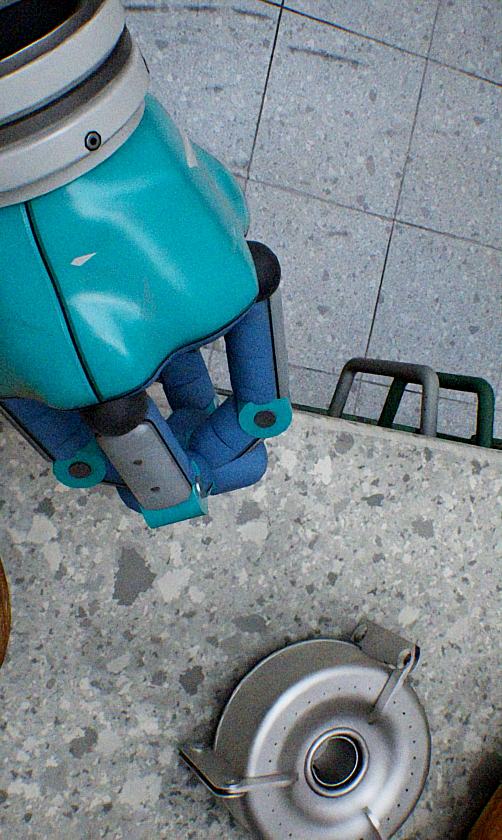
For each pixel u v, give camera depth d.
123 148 0.248
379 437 0.459
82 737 0.422
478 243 1.475
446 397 1.481
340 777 0.437
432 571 0.474
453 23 1.426
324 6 1.356
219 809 0.447
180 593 0.431
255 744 0.412
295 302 1.383
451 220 1.456
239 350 0.297
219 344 1.350
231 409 0.315
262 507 0.440
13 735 0.411
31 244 0.244
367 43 1.383
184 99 1.302
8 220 0.244
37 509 0.406
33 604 0.409
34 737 0.415
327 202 1.385
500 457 0.484
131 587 0.423
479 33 1.442
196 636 0.435
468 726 0.490
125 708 0.427
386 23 1.390
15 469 0.401
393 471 0.461
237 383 0.306
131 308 0.253
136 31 1.272
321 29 1.358
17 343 0.252
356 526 0.457
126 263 0.250
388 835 0.438
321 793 0.428
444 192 1.447
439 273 1.457
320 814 0.429
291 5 1.340
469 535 0.479
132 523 0.420
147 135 0.252
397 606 0.469
